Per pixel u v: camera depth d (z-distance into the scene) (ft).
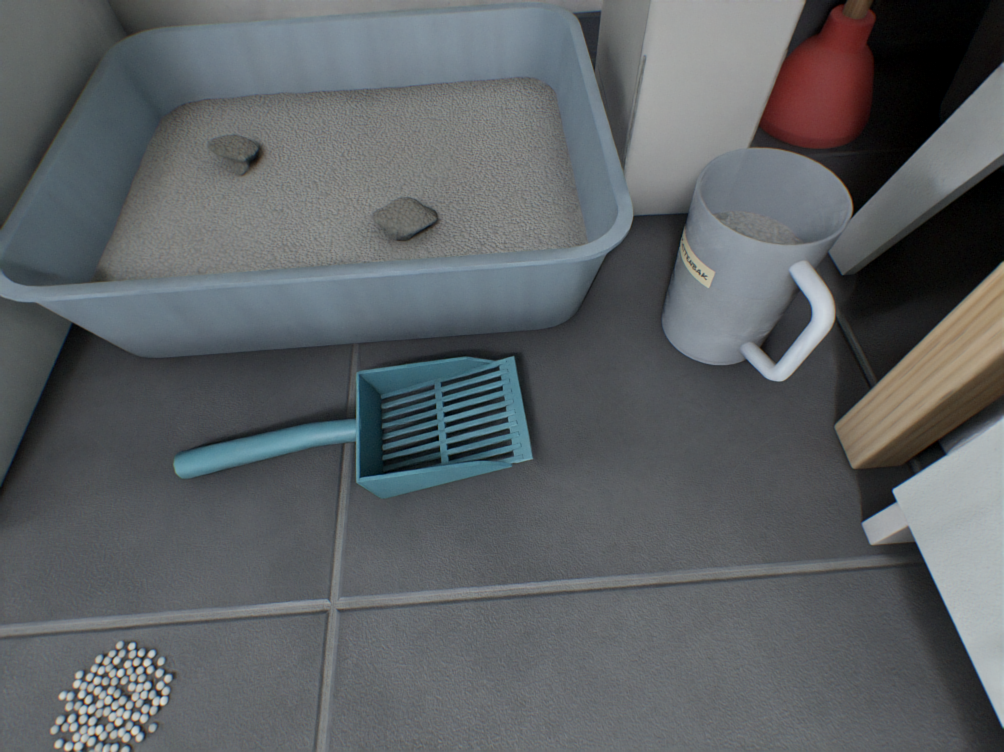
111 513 1.424
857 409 1.380
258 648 1.244
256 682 1.208
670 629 1.239
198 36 1.967
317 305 1.462
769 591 1.275
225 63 2.037
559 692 1.180
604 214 1.505
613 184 1.448
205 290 1.363
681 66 1.502
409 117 2.016
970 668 1.180
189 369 1.657
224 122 2.043
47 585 1.333
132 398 1.609
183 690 1.204
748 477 1.422
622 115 1.737
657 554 1.327
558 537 1.356
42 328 1.646
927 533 1.053
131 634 1.268
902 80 2.334
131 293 1.309
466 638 1.242
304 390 1.605
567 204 1.746
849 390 1.549
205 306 1.427
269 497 1.434
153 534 1.391
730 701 1.162
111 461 1.503
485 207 1.750
